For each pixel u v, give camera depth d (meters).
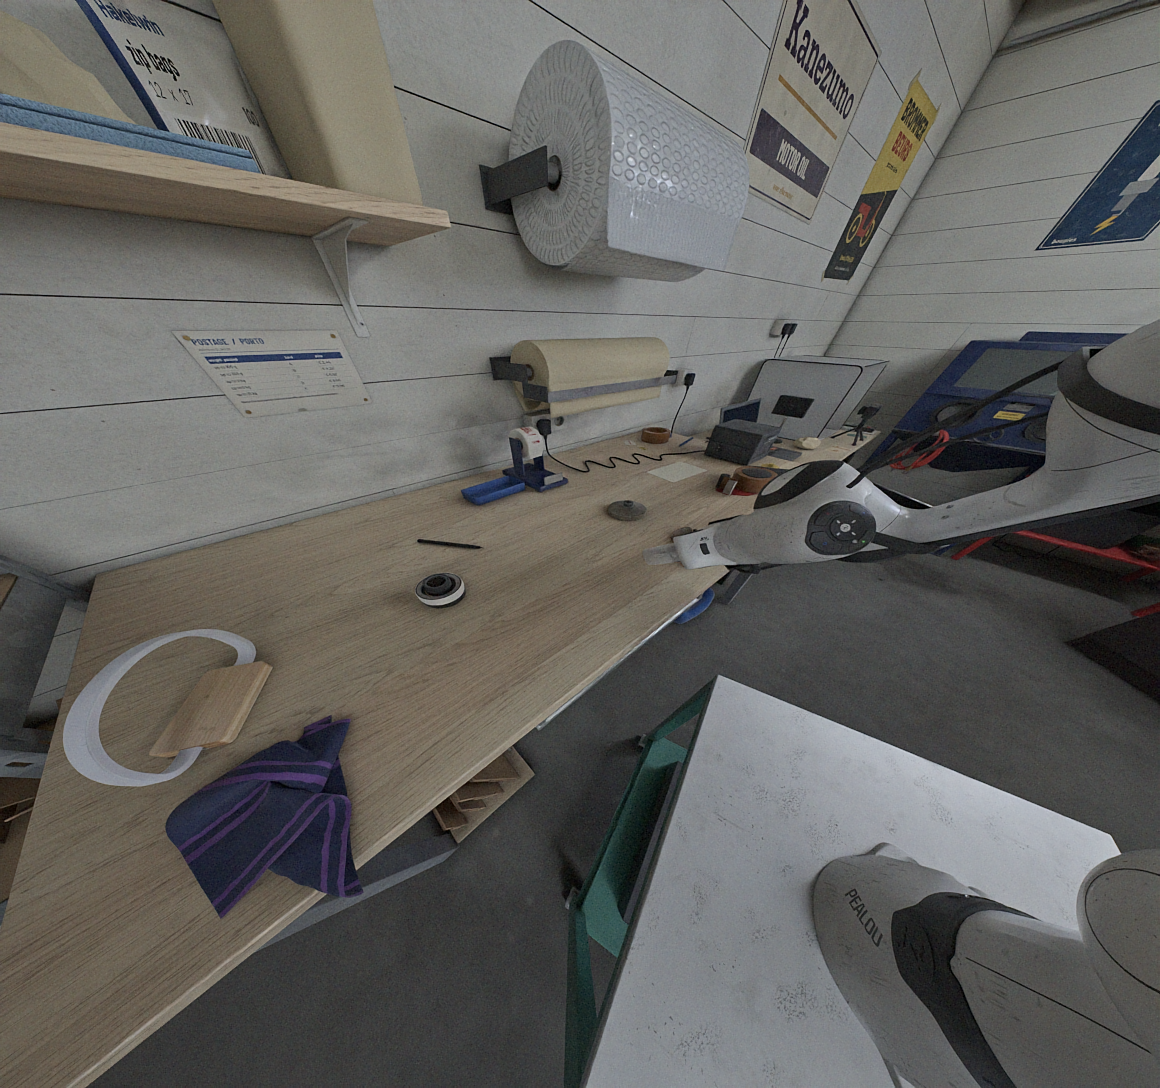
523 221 0.582
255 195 0.315
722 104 0.727
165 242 0.405
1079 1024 0.152
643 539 0.660
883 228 1.559
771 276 1.234
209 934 0.232
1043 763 1.010
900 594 1.636
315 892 0.250
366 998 0.646
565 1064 0.278
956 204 1.493
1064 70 1.195
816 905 0.298
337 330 0.555
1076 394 0.192
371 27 0.307
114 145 0.259
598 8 0.515
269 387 0.544
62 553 0.513
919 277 1.680
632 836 0.714
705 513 0.753
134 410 0.471
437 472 0.848
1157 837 0.867
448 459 0.844
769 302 1.335
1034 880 0.316
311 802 0.278
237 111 0.338
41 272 0.368
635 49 0.574
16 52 0.250
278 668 0.408
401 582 0.543
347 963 0.680
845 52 0.840
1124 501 0.220
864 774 0.388
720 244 0.658
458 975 0.670
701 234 0.613
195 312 0.451
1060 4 1.142
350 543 0.635
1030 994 0.169
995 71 1.276
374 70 0.323
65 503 0.484
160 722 0.352
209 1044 0.603
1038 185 1.344
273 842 0.265
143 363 0.450
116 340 0.426
